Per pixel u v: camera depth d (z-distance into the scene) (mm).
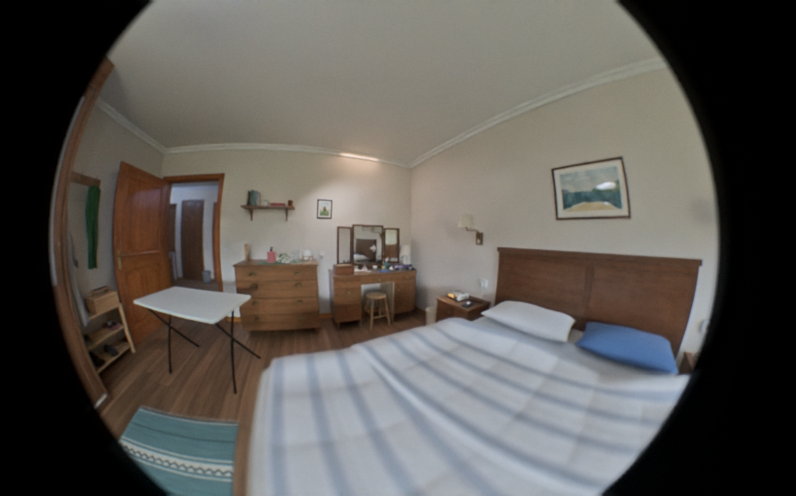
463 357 748
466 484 173
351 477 220
